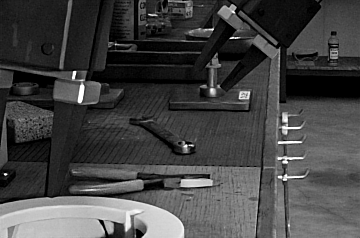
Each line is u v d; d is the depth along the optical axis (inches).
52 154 21.50
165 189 39.48
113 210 31.96
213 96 56.50
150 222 30.70
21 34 20.65
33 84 56.24
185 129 50.29
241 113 54.73
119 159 43.98
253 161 44.50
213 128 50.85
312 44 266.91
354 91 267.38
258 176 41.93
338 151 200.89
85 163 43.08
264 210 37.24
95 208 32.14
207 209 37.13
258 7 38.21
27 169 41.74
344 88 268.96
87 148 45.81
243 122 52.47
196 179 39.86
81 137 47.87
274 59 74.20
